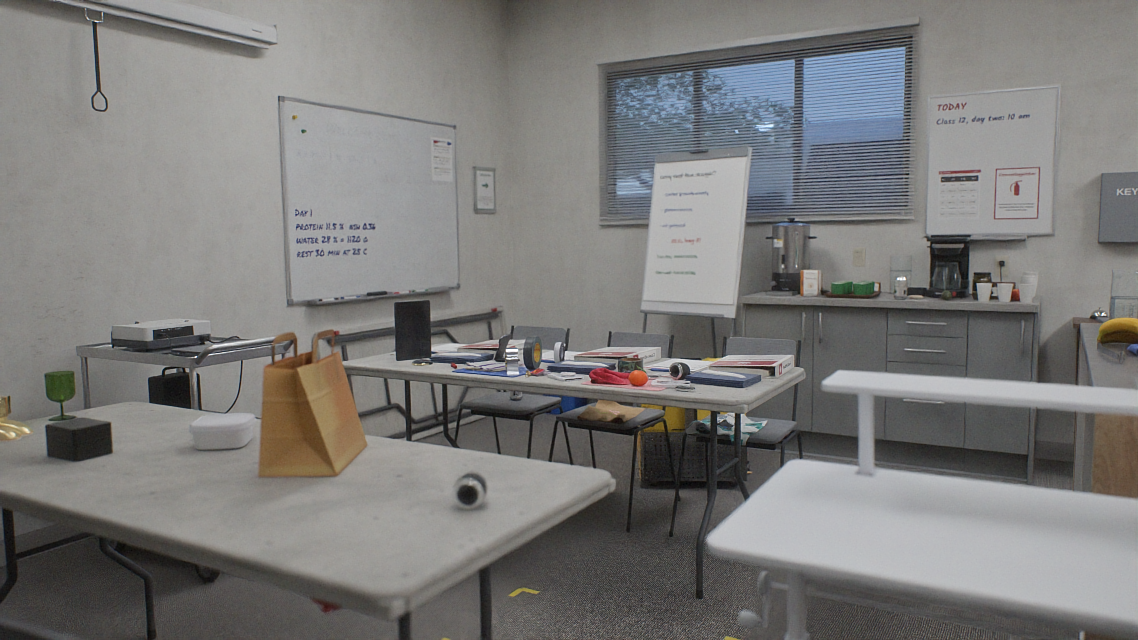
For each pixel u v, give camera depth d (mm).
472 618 2826
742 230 4979
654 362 3523
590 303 6070
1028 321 4153
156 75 3832
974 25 4679
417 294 5451
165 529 1573
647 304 5366
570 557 3347
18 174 3342
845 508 1567
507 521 1593
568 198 6083
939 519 1501
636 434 3680
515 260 6363
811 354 4707
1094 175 4460
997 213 4693
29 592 3079
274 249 4445
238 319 4267
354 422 2130
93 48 3580
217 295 4155
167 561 3358
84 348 3351
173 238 3937
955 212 4800
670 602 2929
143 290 3818
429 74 5469
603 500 4057
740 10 5330
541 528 1645
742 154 5007
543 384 3079
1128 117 4362
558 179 6111
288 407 1939
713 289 5059
